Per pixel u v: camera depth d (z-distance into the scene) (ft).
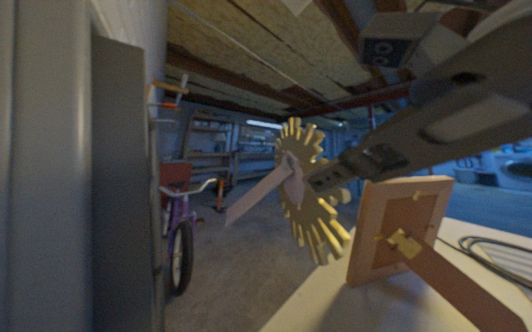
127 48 0.505
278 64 5.007
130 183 0.471
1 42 0.310
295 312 0.530
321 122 15.575
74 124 0.364
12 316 0.285
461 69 0.221
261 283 2.428
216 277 2.528
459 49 0.269
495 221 4.731
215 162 9.653
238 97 8.295
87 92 0.399
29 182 0.313
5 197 0.295
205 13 3.129
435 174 13.150
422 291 0.617
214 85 6.705
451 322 0.506
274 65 5.169
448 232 1.069
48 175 0.329
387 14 0.310
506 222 4.675
